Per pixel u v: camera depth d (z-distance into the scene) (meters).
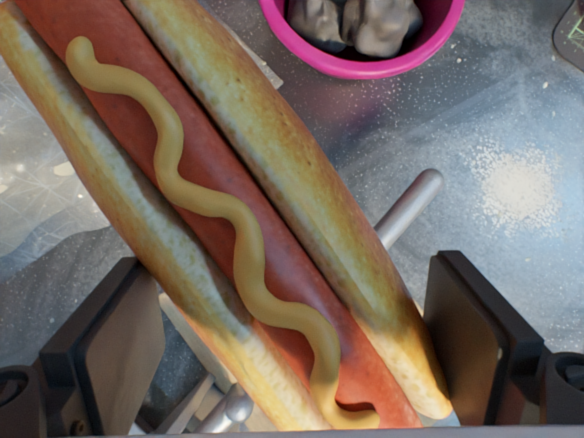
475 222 0.352
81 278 0.328
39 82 0.087
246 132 0.087
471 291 0.087
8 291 0.323
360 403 0.087
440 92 0.365
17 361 0.317
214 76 0.086
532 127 0.366
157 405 0.319
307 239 0.091
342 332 0.089
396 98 0.362
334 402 0.086
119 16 0.084
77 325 0.075
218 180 0.086
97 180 0.090
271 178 0.088
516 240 0.352
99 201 0.095
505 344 0.072
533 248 0.352
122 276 0.092
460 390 0.088
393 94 0.362
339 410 0.086
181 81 0.094
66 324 0.075
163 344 0.113
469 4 0.378
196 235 0.095
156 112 0.079
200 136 0.086
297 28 0.319
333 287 0.095
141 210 0.087
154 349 0.105
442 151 0.359
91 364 0.072
